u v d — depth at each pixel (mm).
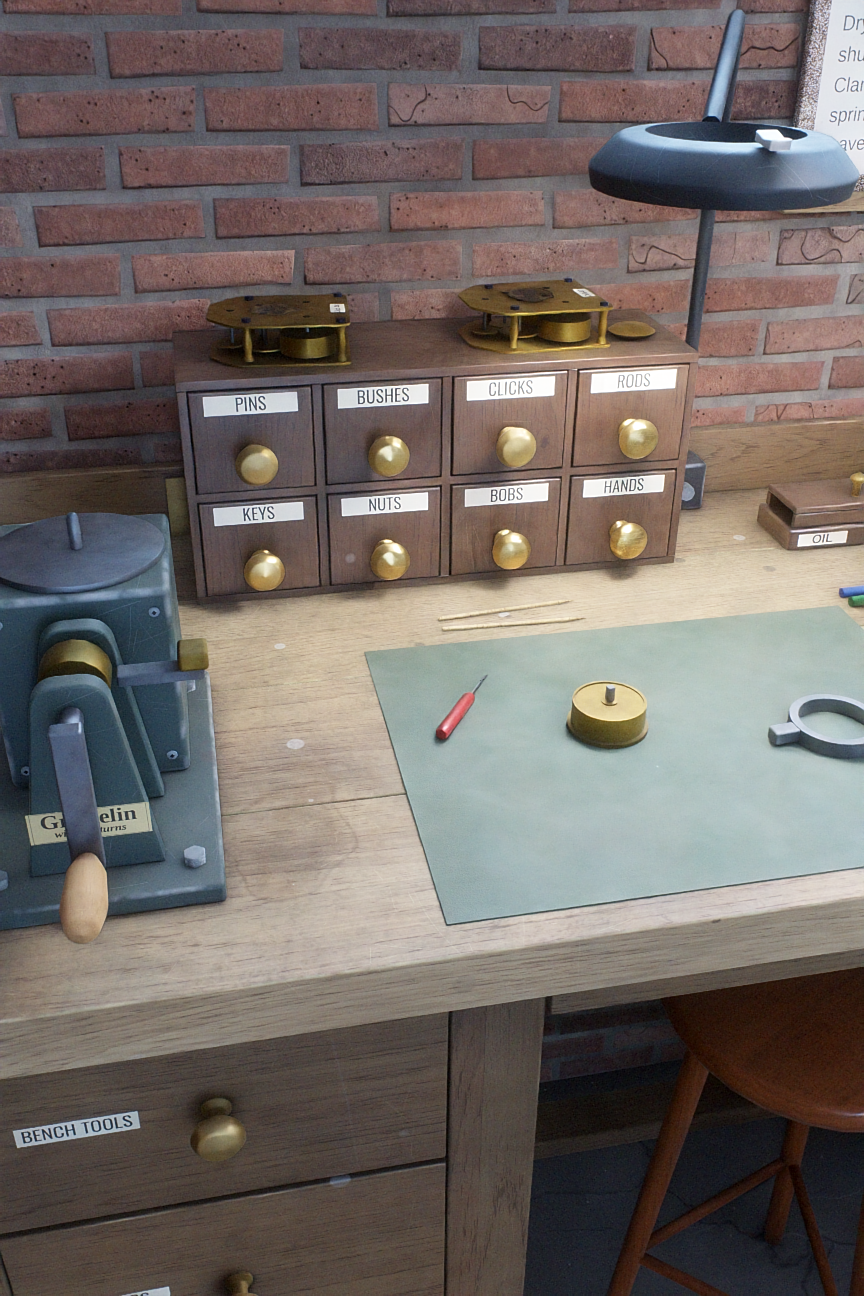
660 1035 1716
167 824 755
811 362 1229
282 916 704
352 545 1035
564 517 1065
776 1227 1478
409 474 1012
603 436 1030
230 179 1029
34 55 955
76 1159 756
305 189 1048
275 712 892
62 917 625
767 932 719
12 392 1082
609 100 1059
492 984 694
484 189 1079
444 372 975
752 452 1244
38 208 1011
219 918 702
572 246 1119
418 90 1024
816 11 1042
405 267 1097
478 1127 824
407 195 1066
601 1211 1543
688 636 991
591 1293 1449
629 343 1034
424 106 1031
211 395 945
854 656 964
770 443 1243
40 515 1126
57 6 942
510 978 695
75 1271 811
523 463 994
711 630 1000
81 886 634
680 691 918
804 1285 1459
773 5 1047
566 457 1036
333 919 702
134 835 711
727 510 1218
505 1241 897
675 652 969
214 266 1063
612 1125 1481
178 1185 787
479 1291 923
